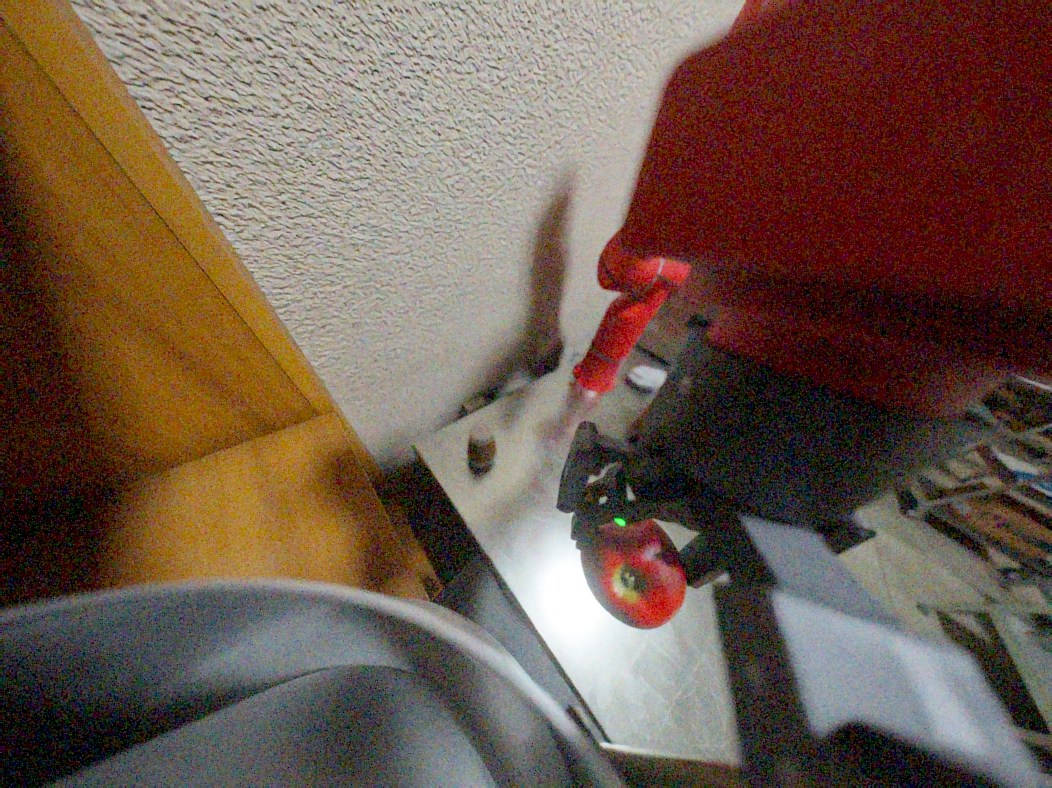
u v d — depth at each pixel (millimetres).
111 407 190
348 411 452
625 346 643
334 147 242
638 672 329
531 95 331
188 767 65
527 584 370
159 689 152
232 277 191
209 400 230
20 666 82
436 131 287
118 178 138
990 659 1089
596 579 150
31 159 121
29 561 182
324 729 90
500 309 562
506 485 474
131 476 226
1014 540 1402
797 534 74
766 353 67
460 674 184
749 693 53
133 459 219
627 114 460
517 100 324
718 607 66
